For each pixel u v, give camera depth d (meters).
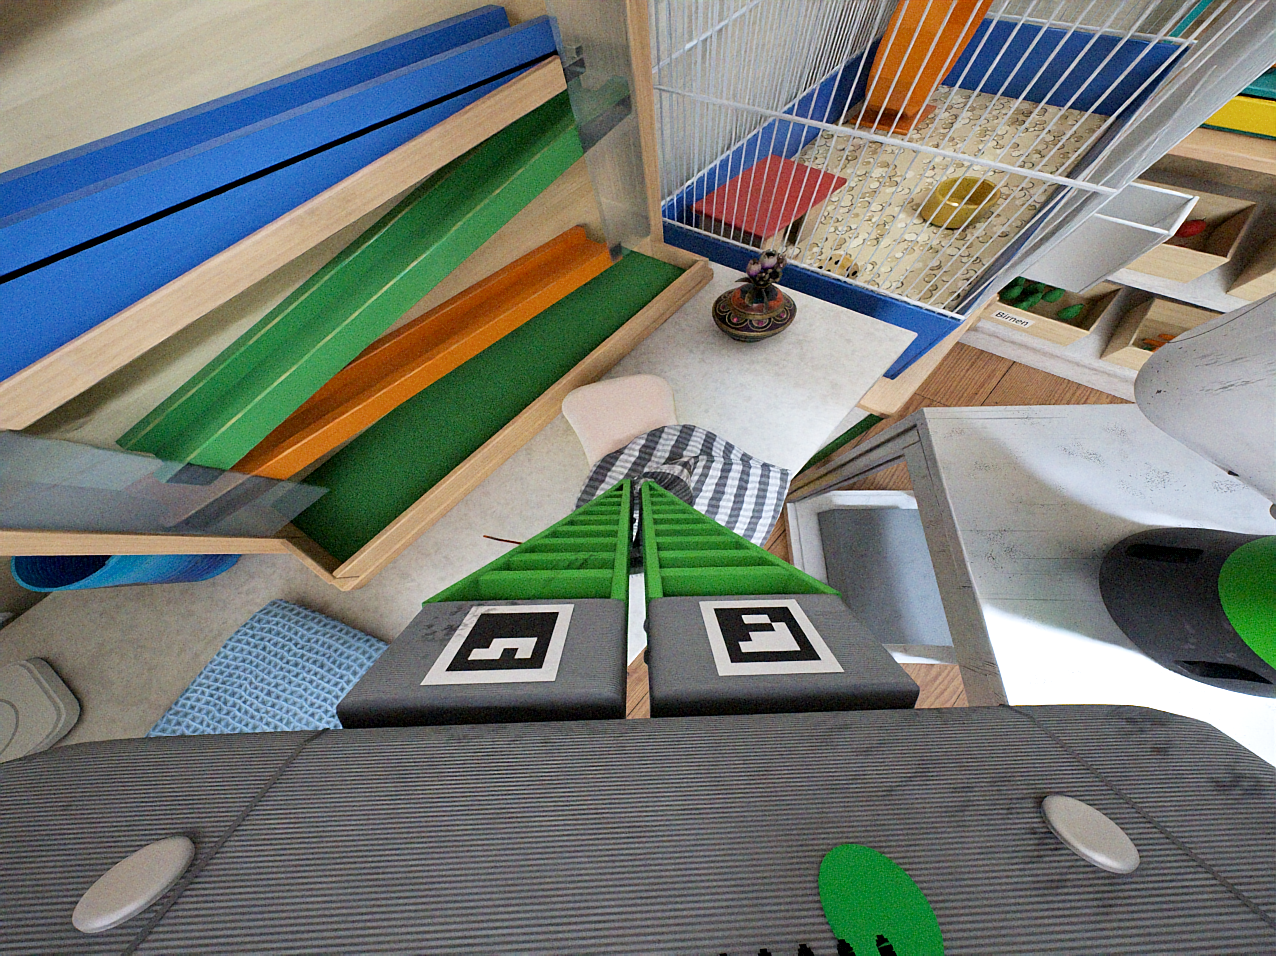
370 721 0.052
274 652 0.240
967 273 0.495
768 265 0.257
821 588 0.076
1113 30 0.525
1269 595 0.230
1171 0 0.757
